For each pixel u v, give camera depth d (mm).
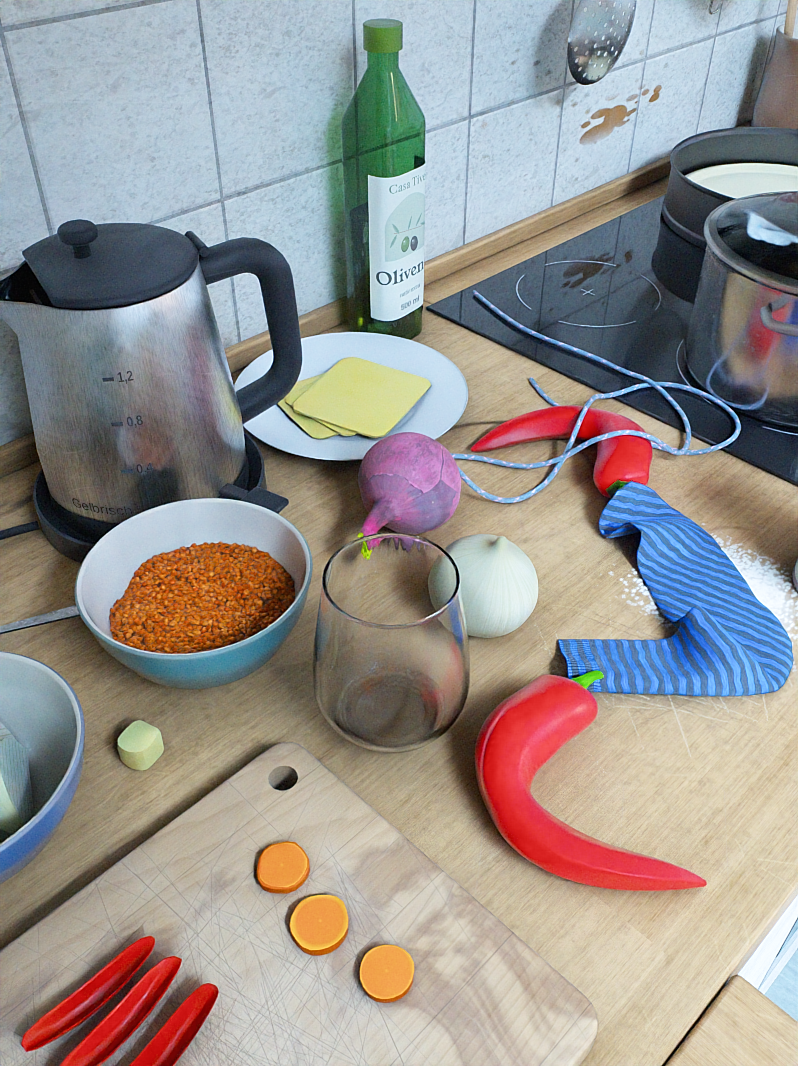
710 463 757
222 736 555
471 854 497
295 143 804
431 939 444
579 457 763
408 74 855
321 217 863
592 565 666
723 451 769
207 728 559
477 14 880
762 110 1241
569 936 464
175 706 572
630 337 902
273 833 486
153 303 570
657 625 622
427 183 939
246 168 781
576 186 1118
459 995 425
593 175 1132
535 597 595
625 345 890
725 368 792
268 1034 412
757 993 443
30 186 662
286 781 528
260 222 817
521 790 495
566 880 486
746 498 723
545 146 1042
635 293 970
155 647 562
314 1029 414
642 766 539
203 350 613
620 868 471
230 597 596
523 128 1002
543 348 886
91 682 586
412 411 803
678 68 1151
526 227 1065
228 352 846
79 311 559
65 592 646
